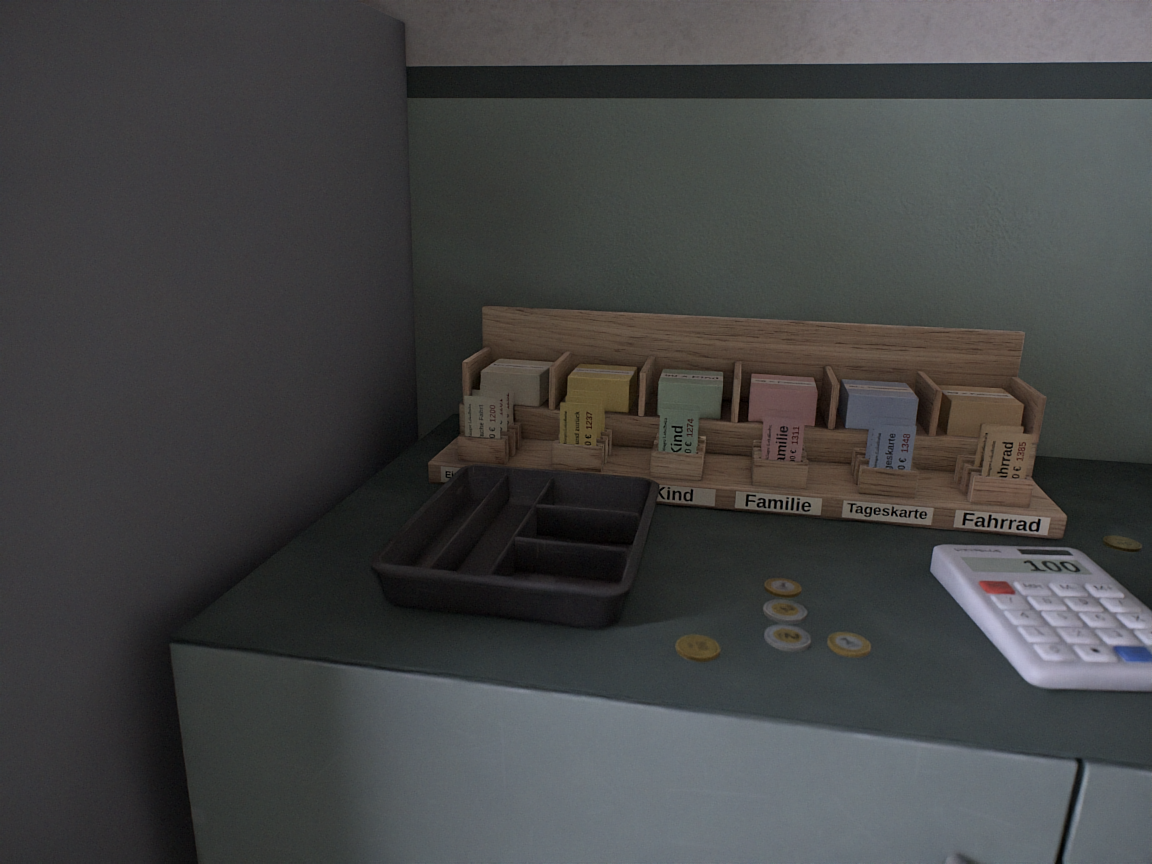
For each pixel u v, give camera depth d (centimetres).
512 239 88.5
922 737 40.7
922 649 48.2
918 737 41.0
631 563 51.3
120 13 46.4
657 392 83.0
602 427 74.1
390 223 84.2
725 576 56.6
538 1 81.6
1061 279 79.3
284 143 63.8
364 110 76.7
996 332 75.5
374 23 77.3
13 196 40.5
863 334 77.7
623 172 84.4
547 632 49.2
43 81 41.7
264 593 53.1
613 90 82.4
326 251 71.6
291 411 67.8
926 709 42.6
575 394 73.7
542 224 87.4
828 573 57.4
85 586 47.0
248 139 59.2
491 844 47.4
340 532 62.4
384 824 48.5
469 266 90.2
